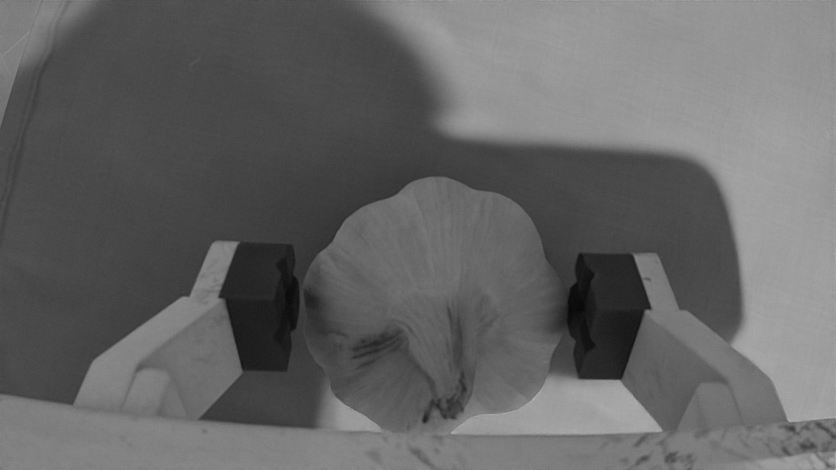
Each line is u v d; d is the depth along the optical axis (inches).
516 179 5.93
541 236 5.91
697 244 5.84
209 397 4.24
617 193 5.89
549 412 5.85
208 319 3.98
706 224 5.84
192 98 6.08
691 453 2.80
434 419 4.47
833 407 5.72
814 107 5.83
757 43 5.87
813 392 5.74
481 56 5.98
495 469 2.74
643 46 5.92
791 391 5.75
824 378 5.74
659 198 5.87
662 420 4.17
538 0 5.97
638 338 4.20
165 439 2.80
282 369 4.50
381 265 4.35
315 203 6.00
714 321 5.81
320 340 4.79
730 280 5.82
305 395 5.95
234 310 4.15
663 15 5.92
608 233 5.88
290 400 5.96
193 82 6.09
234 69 6.07
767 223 5.82
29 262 6.11
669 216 5.86
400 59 6.01
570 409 5.85
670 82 5.90
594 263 4.45
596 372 4.47
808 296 5.78
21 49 6.26
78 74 6.15
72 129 6.13
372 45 6.03
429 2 6.02
